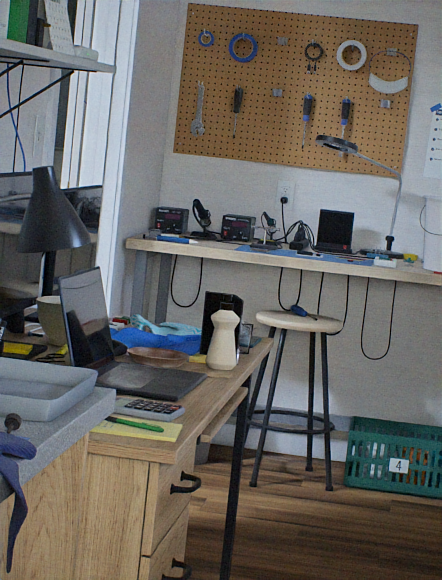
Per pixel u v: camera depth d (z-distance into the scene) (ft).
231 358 11.237
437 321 19.212
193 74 19.294
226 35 19.175
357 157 19.080
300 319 17.866
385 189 19.139
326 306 19.413
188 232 19.384
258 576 14.201
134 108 17.332
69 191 12.352
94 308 10.540
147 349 11.412
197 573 14.091
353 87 18.995
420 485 18.054
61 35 10.725
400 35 18.837
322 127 19.108
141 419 9.102
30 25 9.449
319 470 18.936
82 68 11.233
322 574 14.483
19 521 6.100
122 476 8.474
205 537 15.339
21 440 6.356
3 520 6.583
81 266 13.120
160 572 8.938
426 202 17.569
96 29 16.734
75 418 7.206
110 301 17.068
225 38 19.181
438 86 18.901
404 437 18.017
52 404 7.030
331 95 19.049
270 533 15.751
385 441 18.051
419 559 15.368
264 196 19.389
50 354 10.798
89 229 13.246
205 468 18.384
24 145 12.945
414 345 19.290
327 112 19.079
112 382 10.003
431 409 19.342
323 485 18.153
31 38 9.507
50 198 8.877
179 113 19.375
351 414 19.511
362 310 19.346
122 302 18.020
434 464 18.004
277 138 19.212
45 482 8.139
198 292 19.590
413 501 17.827
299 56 19.060
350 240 18.777
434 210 17.387
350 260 17.528
